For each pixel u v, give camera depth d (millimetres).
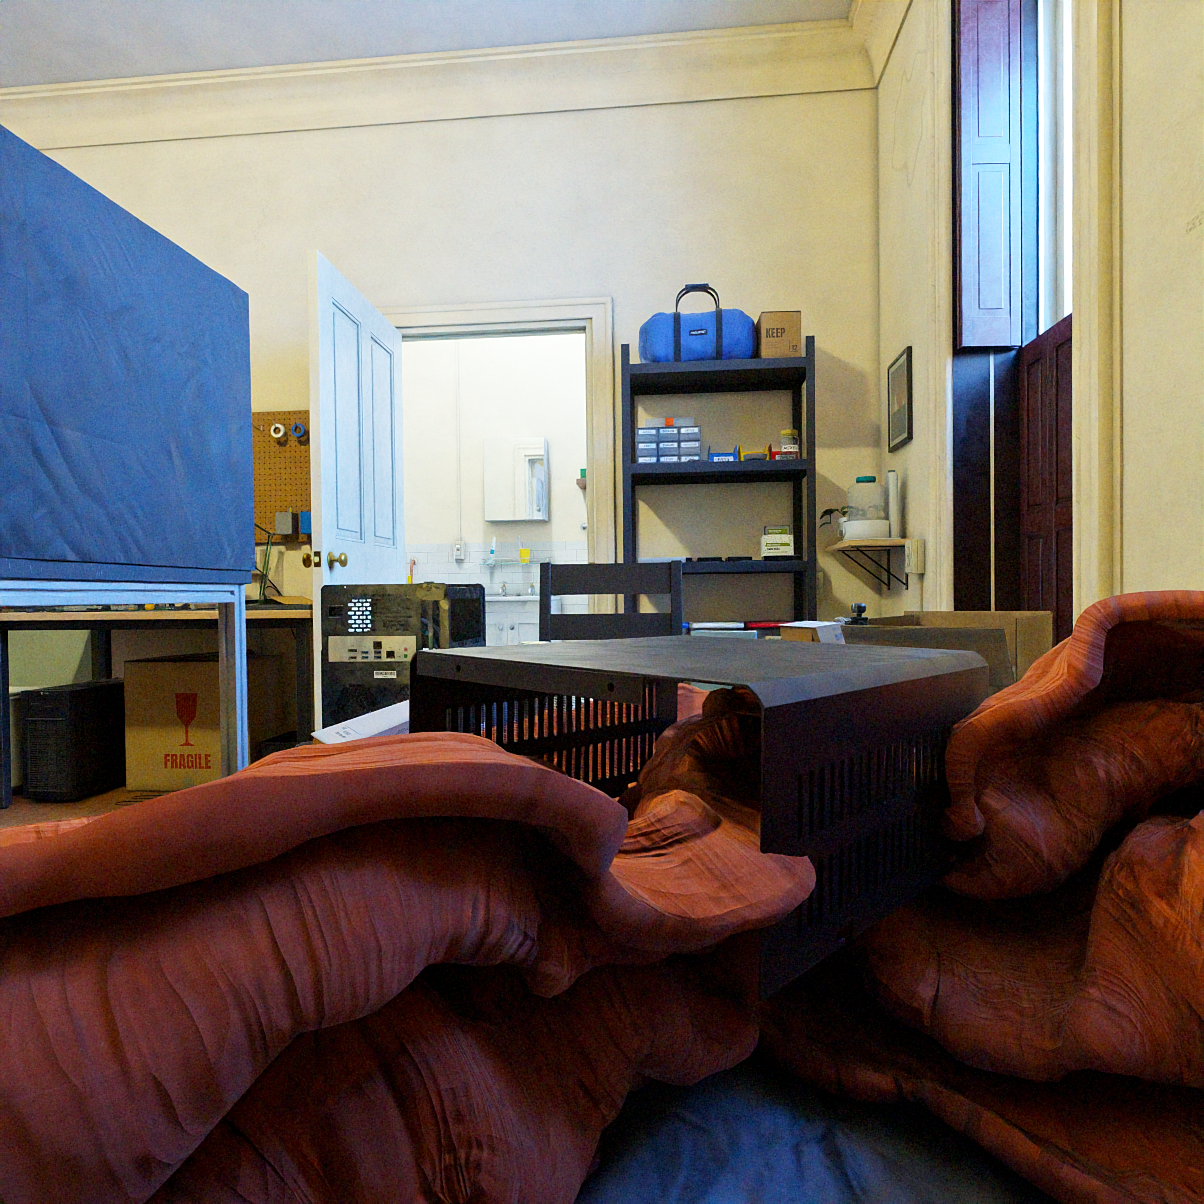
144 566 1401
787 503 3485
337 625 1389
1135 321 1534
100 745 3365
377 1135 221
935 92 2616
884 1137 396
